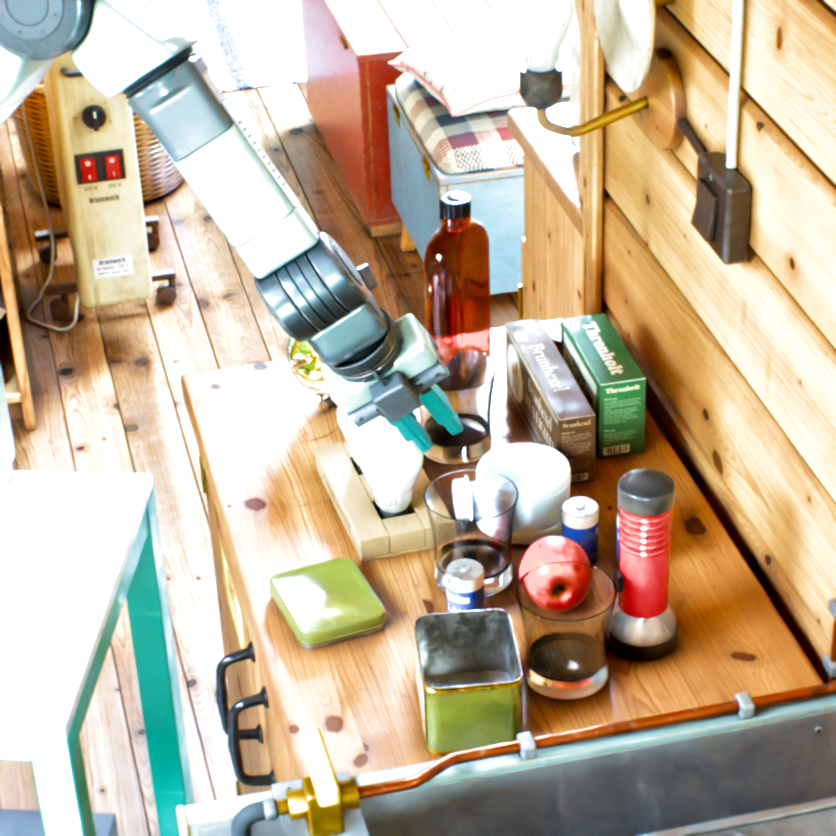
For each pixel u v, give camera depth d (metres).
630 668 1.865
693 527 2.041
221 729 3.018
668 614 1.906
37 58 1.748
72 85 3.666
